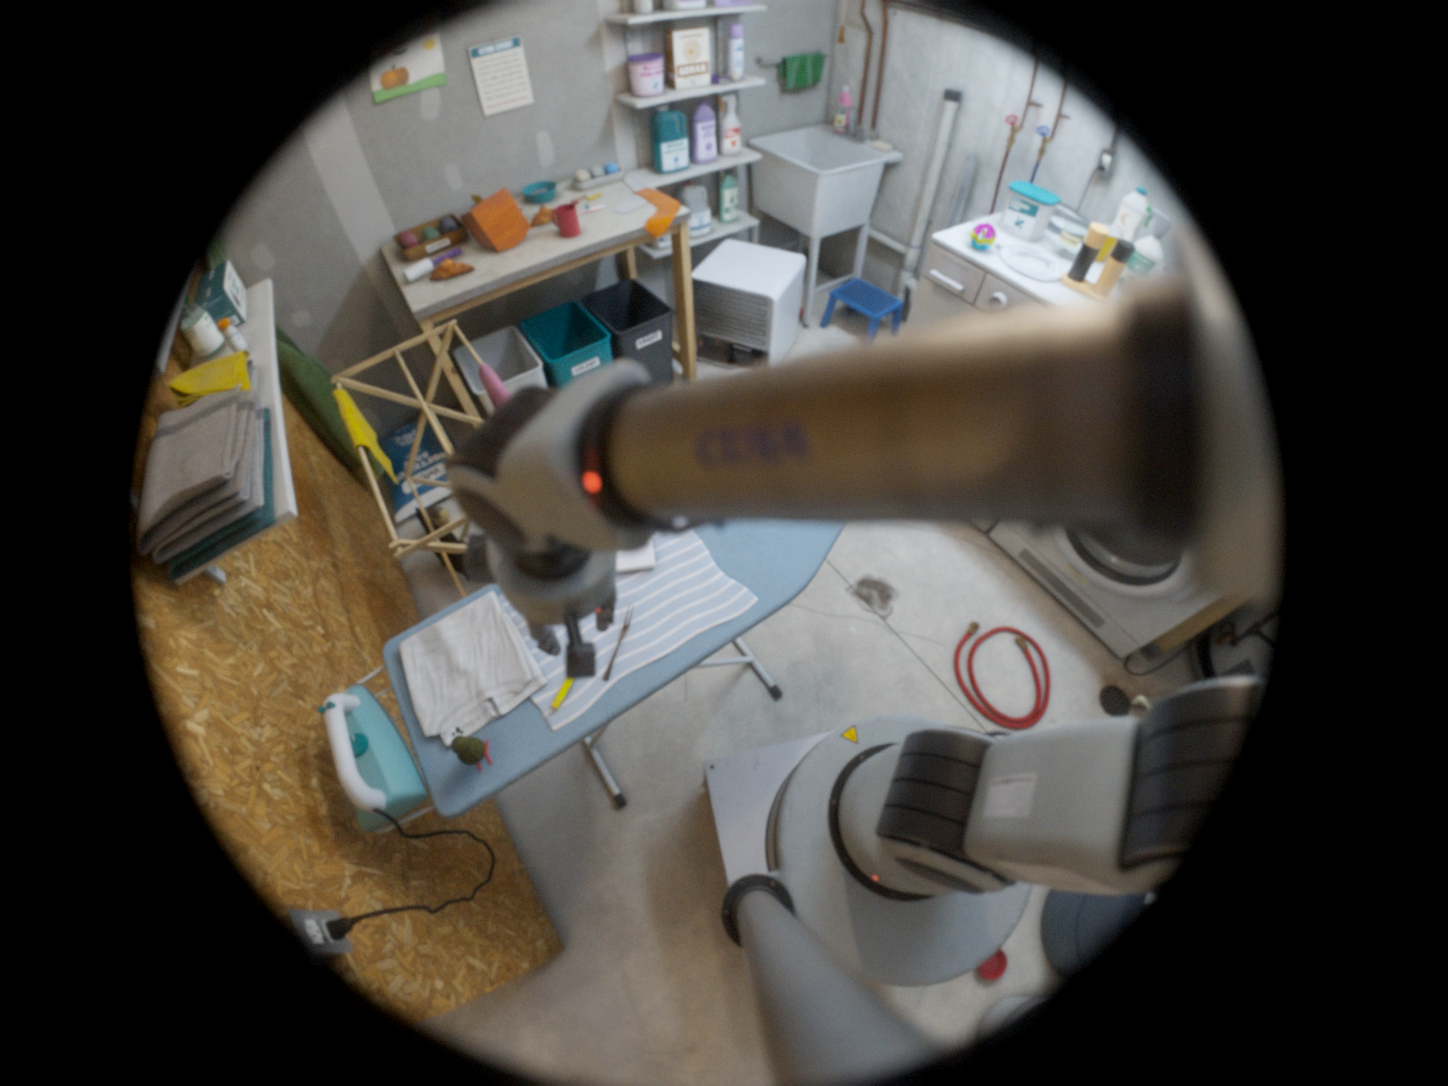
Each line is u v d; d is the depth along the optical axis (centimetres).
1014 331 11.4
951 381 12.0
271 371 89.9
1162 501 9.5
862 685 174.4
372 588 157.2
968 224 161.1
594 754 161.7
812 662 179.5
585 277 251.2
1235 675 152.3
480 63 157.6
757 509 17.7
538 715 86.2
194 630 65.9
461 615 95.4
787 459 15.3
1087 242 127.8
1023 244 153.9
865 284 274.4
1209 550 9.4
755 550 103.6
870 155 234.3
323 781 79.2
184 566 63.7
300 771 74.6
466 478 26.1
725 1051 116.9
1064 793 30.5
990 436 11.5
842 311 297.8
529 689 88.0
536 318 229.6
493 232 168.8
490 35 151.7
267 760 67.9
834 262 313.2
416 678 88.8
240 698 69.5
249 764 63.2
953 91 187.7
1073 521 12.2
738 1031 120.0
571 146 201.2
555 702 85.8
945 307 167.5
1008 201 151.2
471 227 170.7
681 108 213.8
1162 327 8.7
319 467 164.7
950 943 53.4
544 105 183.0
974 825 37.8
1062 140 168.3
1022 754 36.3
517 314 244.3
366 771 75.5
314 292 182.6
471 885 106.8
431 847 101.1
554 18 158.6
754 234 282.1
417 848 95.5
